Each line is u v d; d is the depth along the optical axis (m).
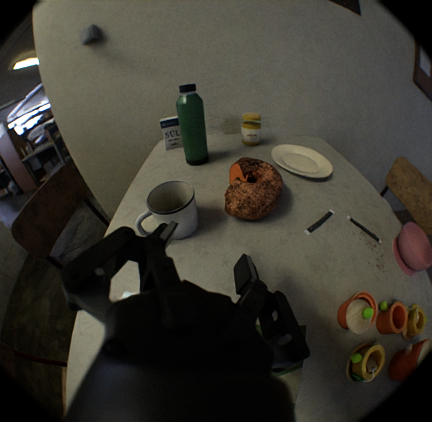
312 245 0.250
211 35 0.370
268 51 0.401
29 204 0.287
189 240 0.287
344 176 0.392
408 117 0.382
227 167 0.455
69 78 0.403
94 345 0.142
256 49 0.401
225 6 0.273
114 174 0.825
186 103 0.342
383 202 0.294
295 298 0.190
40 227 0.321
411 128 0.420
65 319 0.652
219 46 0.403
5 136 1.153
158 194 0.292
